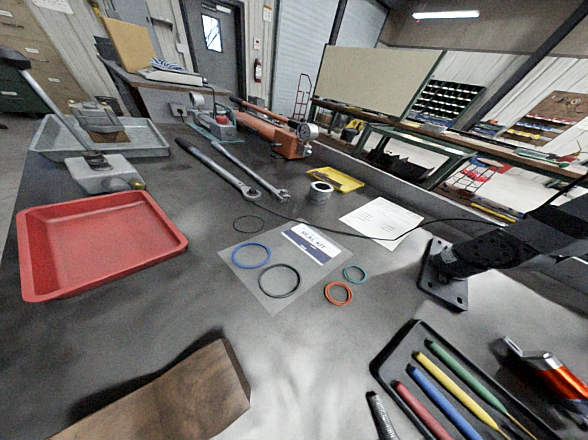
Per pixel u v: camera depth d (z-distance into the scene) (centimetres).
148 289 22.8
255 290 25.0
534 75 361.0
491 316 28.1
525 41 357.5
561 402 19.8
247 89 390.7
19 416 13.9
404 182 51.5
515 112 398.6
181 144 55.7
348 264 31.5
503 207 209.6
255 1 295.7
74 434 10.8
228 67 356.4
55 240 25.5
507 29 365.4
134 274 23.9
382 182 56.4
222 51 333.1
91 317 19.5
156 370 17.2
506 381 21.4
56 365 16.3
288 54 378.1
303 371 19.0
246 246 30.9
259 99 378.1
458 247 29.2
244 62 350.0
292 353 20.0
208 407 12.1
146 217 31.9
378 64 195.9
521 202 289.2
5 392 14.7
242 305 23.1
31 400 14.6
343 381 18.9
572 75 332.7
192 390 13.1
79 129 55.9
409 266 33.6
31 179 35.0
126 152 45.8
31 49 190.4
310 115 298.0
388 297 27.7
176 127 73.5
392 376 19.7
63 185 35.2
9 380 15.2
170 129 70.5
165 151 50.4
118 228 29.0
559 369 20.5
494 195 294.0
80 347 17.5
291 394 17.4
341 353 20.8
